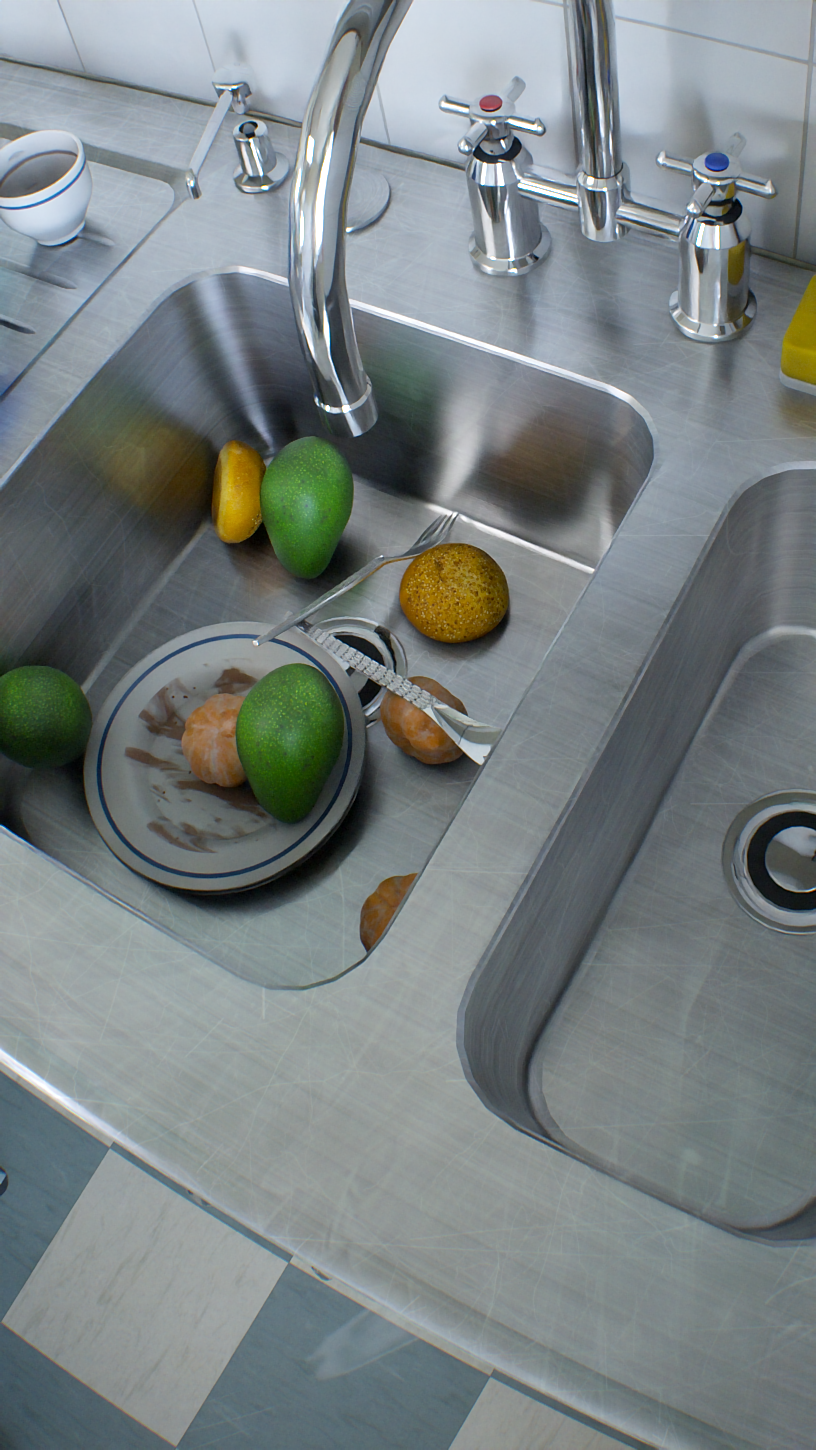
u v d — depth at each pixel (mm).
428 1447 1152
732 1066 672
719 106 730
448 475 906
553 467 837
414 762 829
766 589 788
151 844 789
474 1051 572
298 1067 549
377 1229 505
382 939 581
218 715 802
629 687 642
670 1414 449
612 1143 655
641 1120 661
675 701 720
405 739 806
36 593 816
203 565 934
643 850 748
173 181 912
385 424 898
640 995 700
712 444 722
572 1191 508
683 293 755
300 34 851
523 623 880
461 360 802
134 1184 1338
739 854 740
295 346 882
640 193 818
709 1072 672
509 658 866
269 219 869
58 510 812
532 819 607
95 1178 1344
